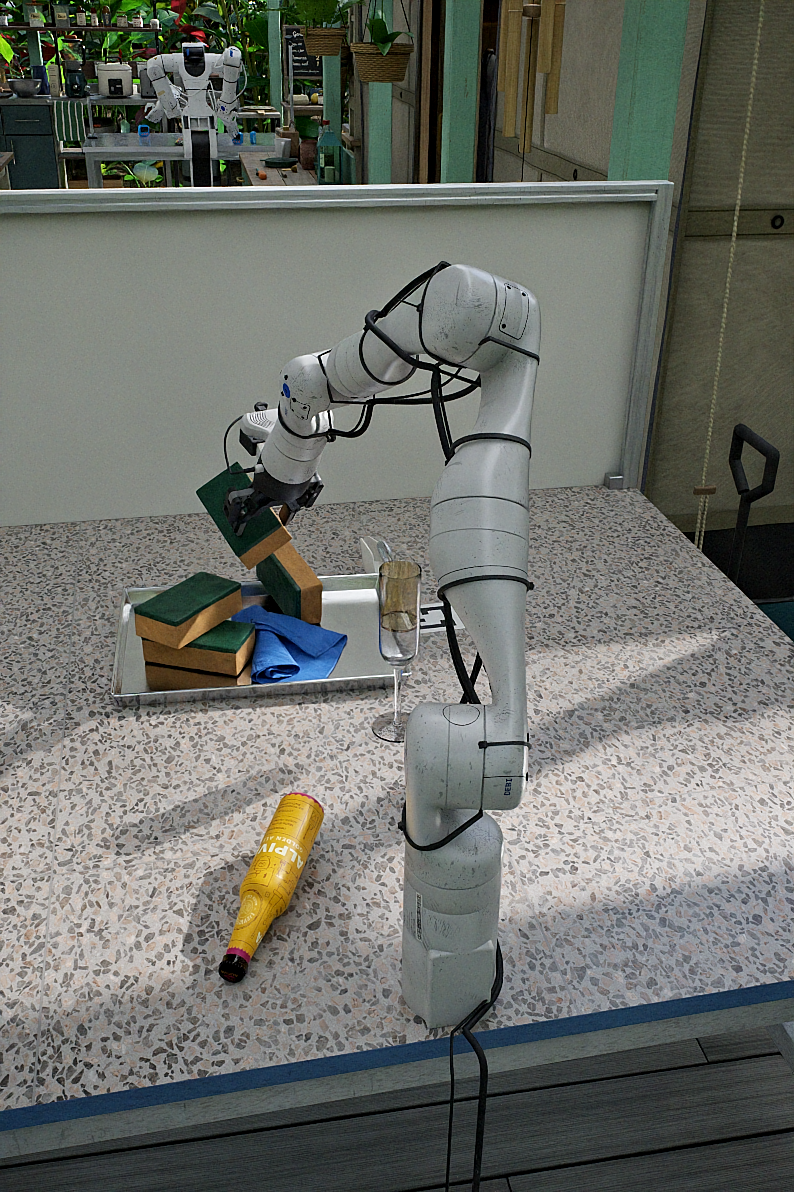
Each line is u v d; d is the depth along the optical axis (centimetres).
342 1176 176.8
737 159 226.5
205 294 194.7
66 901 122.4
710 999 113.0
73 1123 103.6
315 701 157.6
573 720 154.5
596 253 206.0
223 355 200.4
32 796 138.1
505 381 107.6
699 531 265.9
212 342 198.9
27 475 203.1
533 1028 109.4
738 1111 188.3
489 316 104.4
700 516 246.2
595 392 219.1
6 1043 105.9
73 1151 179.9
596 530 209.4
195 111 674.1
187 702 156.8
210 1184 175.3
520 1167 178.6
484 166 598.5
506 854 130.2
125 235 187.5
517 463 102.5
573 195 197.4
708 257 234.8
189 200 184.8
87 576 189.8
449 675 164.1
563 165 299.7
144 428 203.6
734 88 219.7
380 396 210.2
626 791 140.9
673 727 153.4
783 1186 176.5
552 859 129.6
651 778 143.3
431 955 103.9
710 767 145.6
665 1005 112.0
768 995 114.7
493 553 99.1
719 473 259.5
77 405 199.1
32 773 142.2
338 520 211.5
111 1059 104.5
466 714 96.6
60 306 190.6
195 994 111.4
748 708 157.8
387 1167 178.3
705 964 115.9
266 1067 104.1
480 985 106.7
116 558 196.0
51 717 153.1
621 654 170.2
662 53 197.6
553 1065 195.8
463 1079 193.0
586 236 204.1
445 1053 108.4
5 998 110.6
